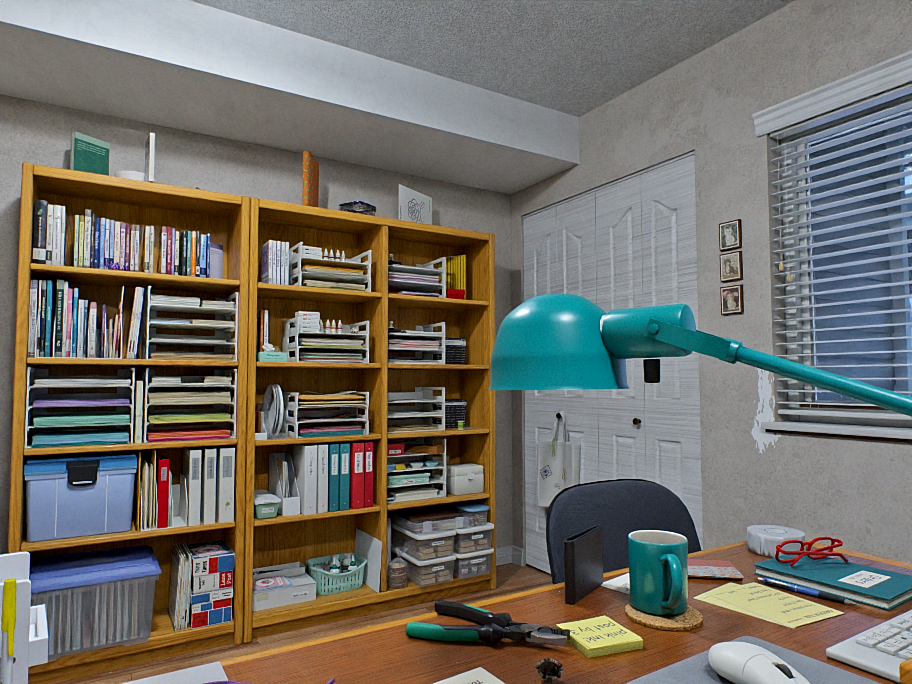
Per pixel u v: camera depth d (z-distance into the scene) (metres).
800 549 1.011
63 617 2.264
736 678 0.610
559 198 3.266
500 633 0.731
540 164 3.144
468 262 3.325
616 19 2.295
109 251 2.349
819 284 2.417
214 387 2.670
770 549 1.093
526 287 3.513
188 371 2.653
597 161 3.025
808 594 0.897
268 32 2.321
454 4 2.203
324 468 2.655
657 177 2.714
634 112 2.825
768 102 2.261
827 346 2.424
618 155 2.904
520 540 3.480
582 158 3.119
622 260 2.884
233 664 0.682
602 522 1.167
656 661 0.688
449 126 2.731
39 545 2.104
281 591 2.590
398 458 3.130
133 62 2.133
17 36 1.971
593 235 3.053
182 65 2.155
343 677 0.652
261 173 2.881
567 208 3.226
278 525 2.824
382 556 2.761
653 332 0.450
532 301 0.514
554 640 0.714
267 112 2.531
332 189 3.063
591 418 3.031
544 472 3.216
